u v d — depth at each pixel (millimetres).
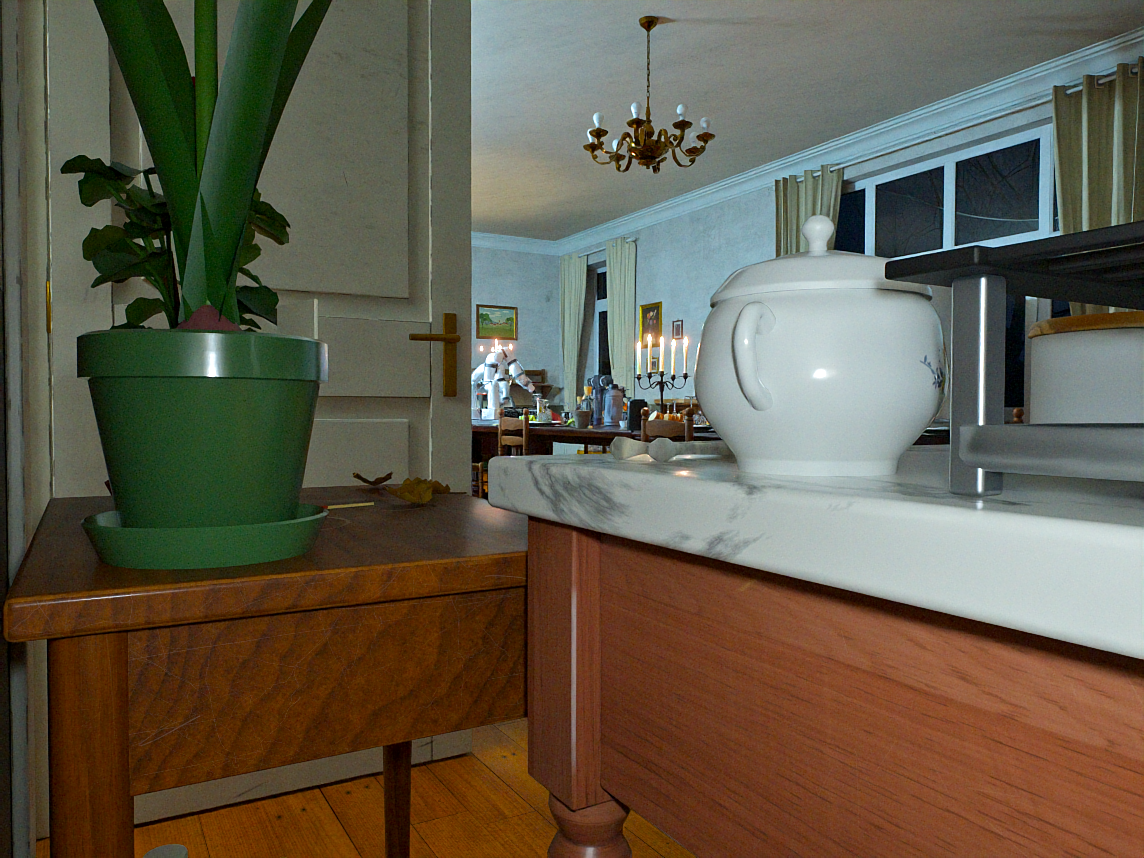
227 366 451
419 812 1770
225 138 482
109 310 1652
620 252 10776
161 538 446
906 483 304
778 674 330
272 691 468
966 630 259
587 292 12274
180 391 449
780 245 8370
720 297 358
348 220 1887
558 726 453
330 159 1864
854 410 322
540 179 9091
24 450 810
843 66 6114
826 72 6222
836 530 259
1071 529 198
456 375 2014
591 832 457
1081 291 291
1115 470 218
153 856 806
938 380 333
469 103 2021
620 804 462
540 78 6346
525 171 8791
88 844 416
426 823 1723
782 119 7219
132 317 790
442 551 515
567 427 4938
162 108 470
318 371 502
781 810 329
